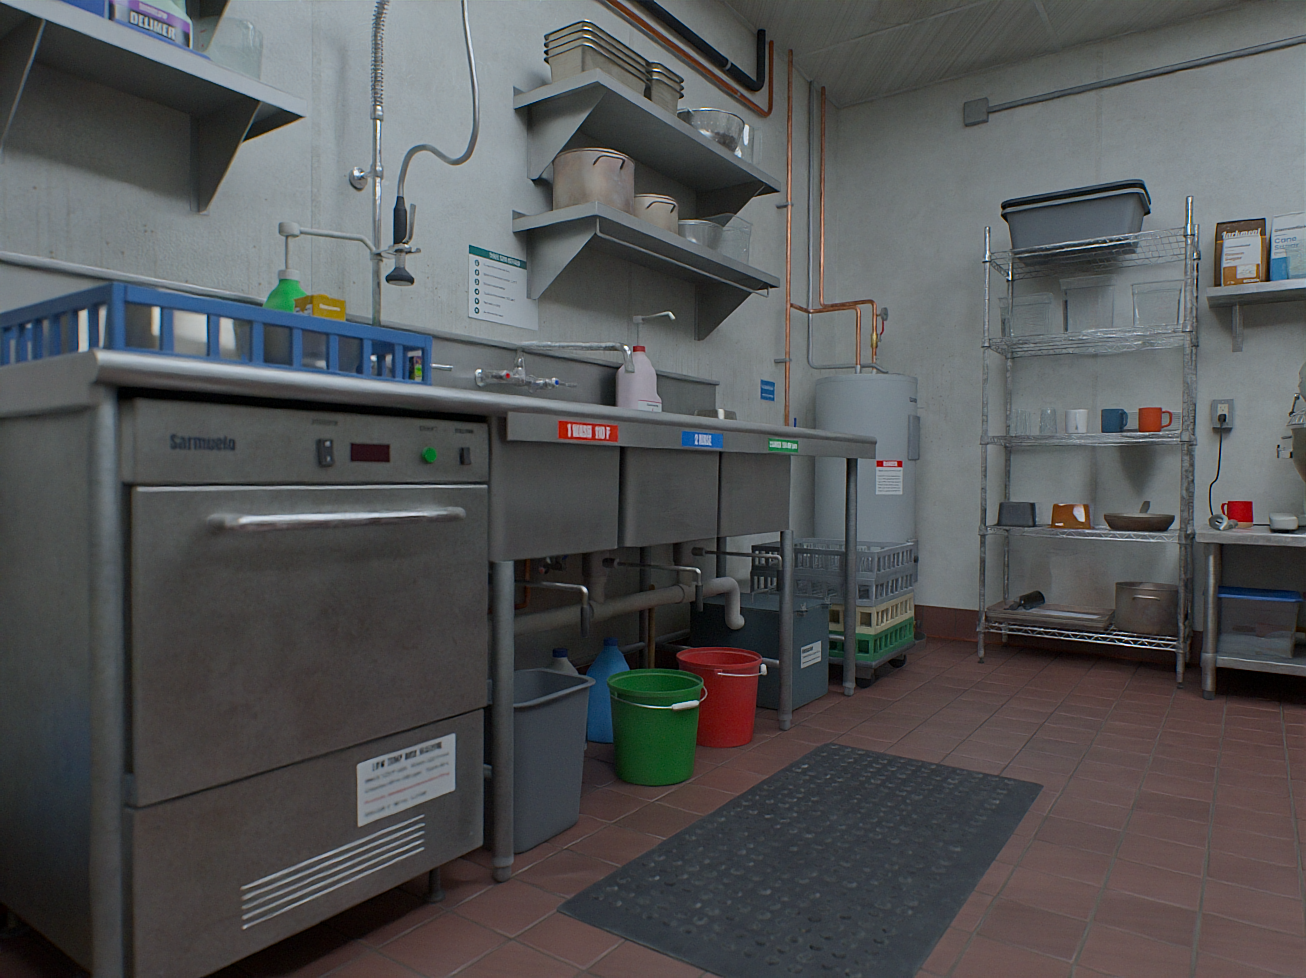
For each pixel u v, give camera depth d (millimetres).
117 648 1043
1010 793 2100
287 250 1792
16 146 1503
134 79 1588
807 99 4120
